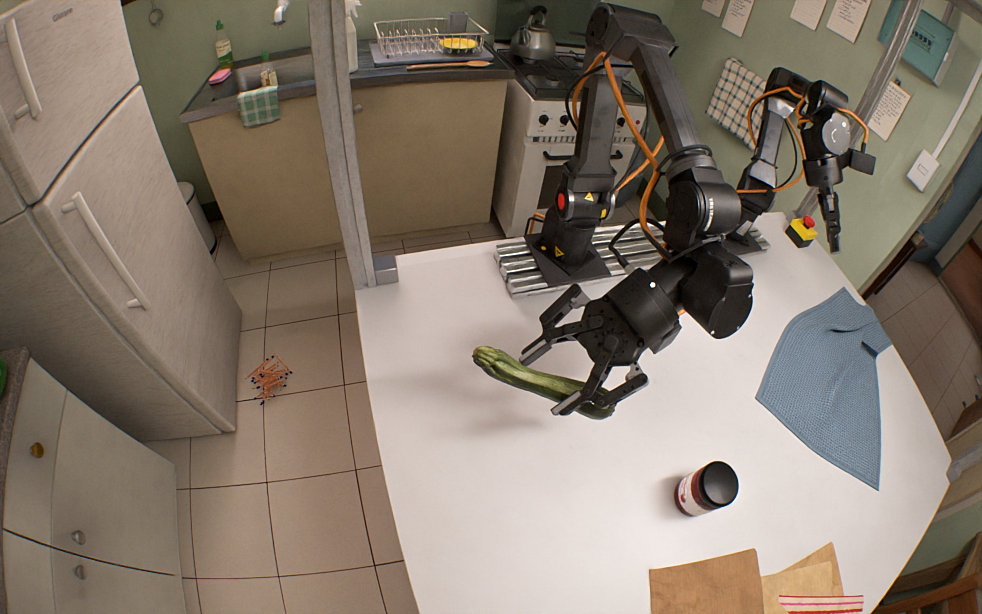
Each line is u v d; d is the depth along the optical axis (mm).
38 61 283
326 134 438
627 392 386
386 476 489
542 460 527
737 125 1425
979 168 1627
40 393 470
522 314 679
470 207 1800
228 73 1174
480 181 1699
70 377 699
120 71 577
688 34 1604
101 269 576
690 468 532
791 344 702
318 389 1386
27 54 246
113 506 626
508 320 669
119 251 651
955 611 268
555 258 713
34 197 359
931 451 543
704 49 1544
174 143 1442
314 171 1404
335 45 356
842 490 502
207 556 926
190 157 1538
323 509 1122
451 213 1795
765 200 733
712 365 654
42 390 479
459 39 1379
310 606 913
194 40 1132
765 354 682
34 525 326
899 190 842
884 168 880
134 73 643
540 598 408
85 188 511
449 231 1958
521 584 419
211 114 1030
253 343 1460
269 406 1311
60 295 522
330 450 1252
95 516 541
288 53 1337
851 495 494
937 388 1679
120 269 596
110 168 601
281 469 1178
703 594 408
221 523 1012
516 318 673
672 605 401
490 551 443
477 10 1486
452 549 439
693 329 701
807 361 678
